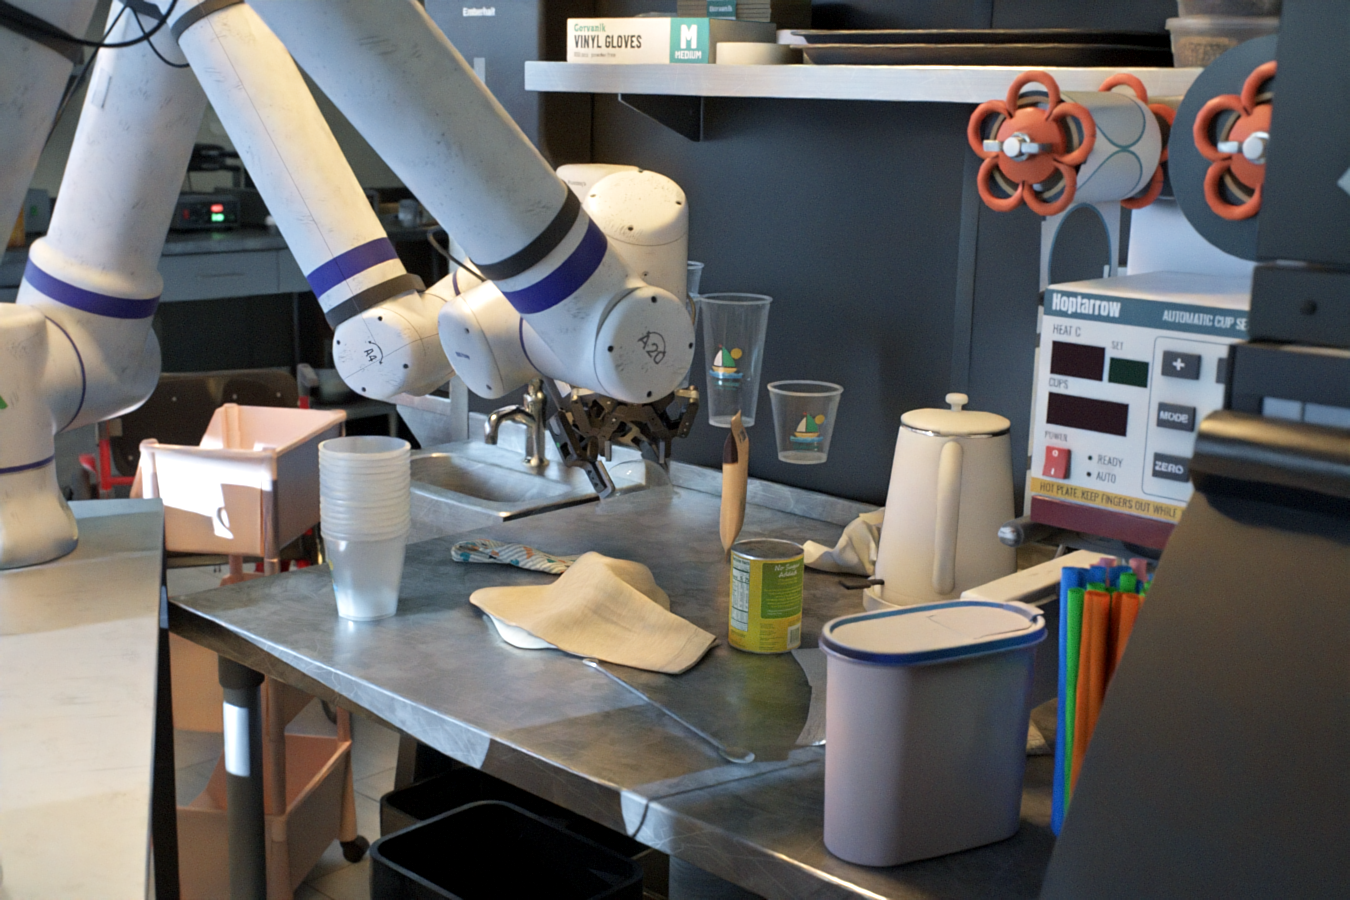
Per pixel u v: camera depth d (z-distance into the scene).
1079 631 1.191
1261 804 0.819
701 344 2.375
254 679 1.838
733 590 1.698
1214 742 0.844
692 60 1.948
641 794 1.347
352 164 6.739
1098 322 1.304
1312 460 0.873
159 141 1.946
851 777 1.221
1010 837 1.287
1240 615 0.868
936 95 1.667
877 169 2.122
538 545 2.066
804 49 1.804
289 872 2.773
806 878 1.229
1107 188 1.385
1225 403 0.939
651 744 1.450
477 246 1.317
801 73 1.779
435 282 6.075
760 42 1.997
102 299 1.986
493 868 2.082
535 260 1.319
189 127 1.970
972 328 2.059
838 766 1.228
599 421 1.775
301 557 3.548
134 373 2.087
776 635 1.686
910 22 2.057
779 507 2.265
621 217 1.516
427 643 1.696
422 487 2.420
